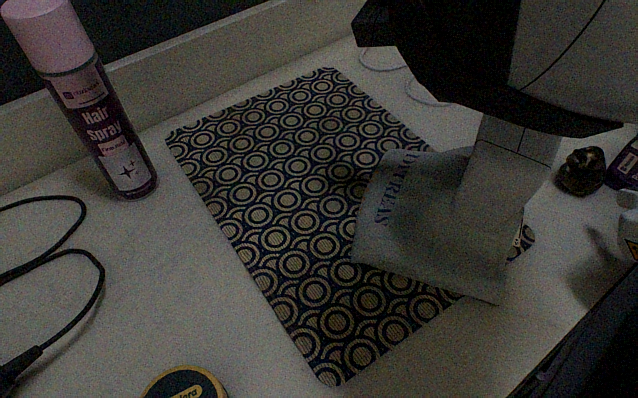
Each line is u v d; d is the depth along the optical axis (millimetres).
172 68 561
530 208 486
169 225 490
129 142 458
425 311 410
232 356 394
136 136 471
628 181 479
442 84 167
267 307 422
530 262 443
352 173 524
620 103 163
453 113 592
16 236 488
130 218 498
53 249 470
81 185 533
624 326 998
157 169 546
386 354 389
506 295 421
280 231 474
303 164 536
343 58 684
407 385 372
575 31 140
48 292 442
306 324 406
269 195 507
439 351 389
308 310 415
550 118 182
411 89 628
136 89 548
